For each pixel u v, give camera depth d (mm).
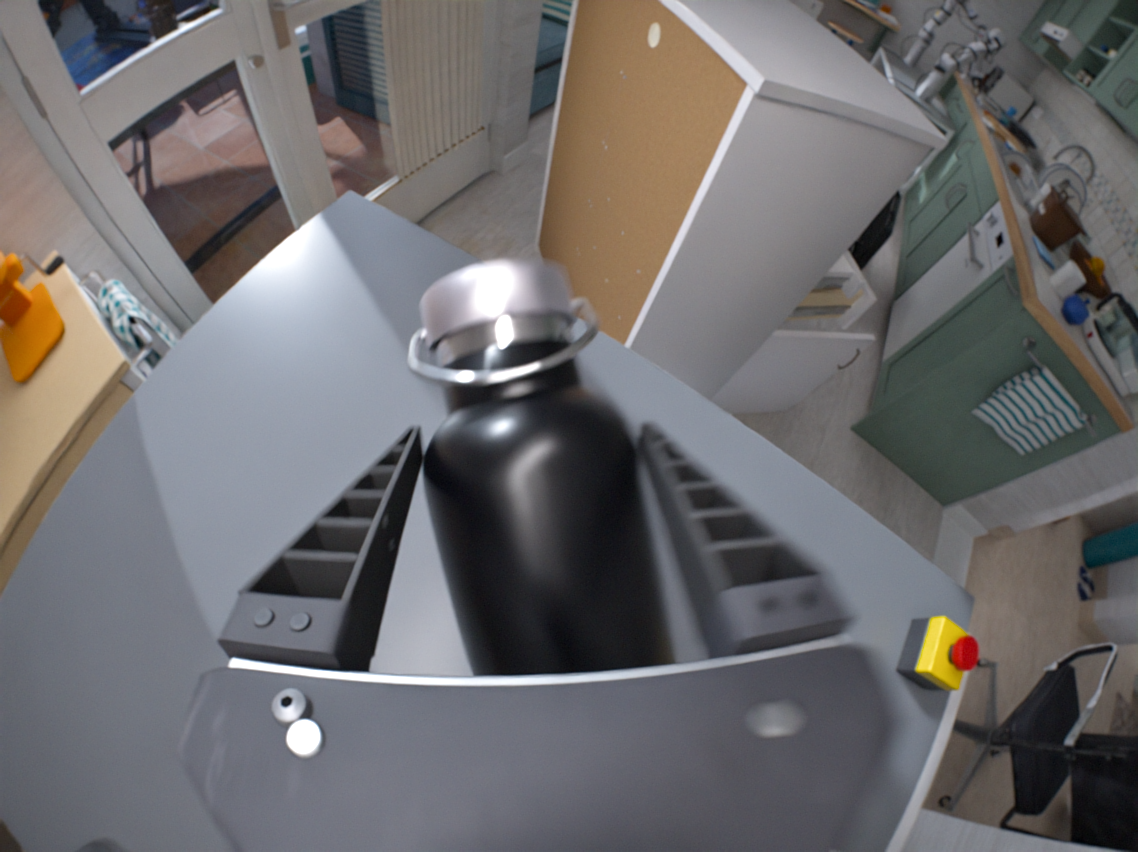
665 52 577
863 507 1486
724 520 107
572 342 150
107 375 425
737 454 483
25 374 385
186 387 417
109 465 366
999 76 1778
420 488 420
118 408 465
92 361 427
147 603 326
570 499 121
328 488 406
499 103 1544
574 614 119
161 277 828
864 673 62
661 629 135
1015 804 739
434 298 137
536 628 119
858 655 66
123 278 695
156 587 335
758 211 625
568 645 119
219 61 617
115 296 528
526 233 1730
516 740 55
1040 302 782
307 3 680
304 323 468
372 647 88
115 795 236
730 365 1160
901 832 330
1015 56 1740
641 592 130
